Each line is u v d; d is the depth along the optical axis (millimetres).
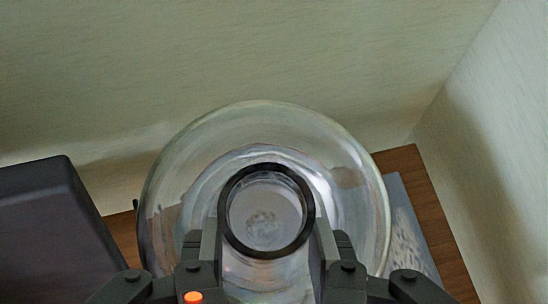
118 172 824
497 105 741
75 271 465
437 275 667
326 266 209
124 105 667
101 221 420
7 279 436
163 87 656
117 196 902
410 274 195
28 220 347
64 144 710
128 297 182
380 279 205
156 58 602
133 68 607
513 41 682
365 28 661
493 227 815
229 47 620
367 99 833
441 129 896
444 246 741
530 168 705
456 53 780
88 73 593
